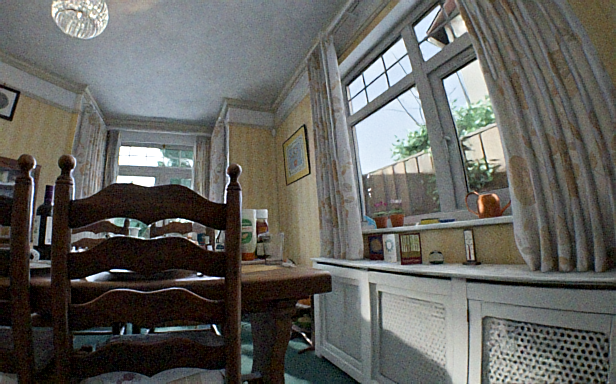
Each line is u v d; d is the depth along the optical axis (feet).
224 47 7.254
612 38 1.318
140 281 1.828
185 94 9.723
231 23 6.335
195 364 1.646
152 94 9.559
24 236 1.456
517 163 2.137
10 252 1.399
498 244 2.628
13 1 4.550
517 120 2.014
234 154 9.991
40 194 7.180
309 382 4.134
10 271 1.384
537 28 1.773
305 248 7.748
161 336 2.474
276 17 6.163
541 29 1.845
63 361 1.387
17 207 1.437
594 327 1.166
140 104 10.233
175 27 6.341
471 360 2.146
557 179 1.750
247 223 3.211
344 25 5.946
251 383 2.936
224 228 1.877
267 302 2.663
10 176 7.116
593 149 1.526
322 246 5.903
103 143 10.337
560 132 1.684
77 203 1.571
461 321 2.342
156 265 1.633
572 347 1.305
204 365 1.674
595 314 1.181
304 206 7.946
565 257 1.580
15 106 6.497
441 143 3.913
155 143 12.025
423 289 2.896
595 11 1.407
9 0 4.487
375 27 4.865
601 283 1.166
